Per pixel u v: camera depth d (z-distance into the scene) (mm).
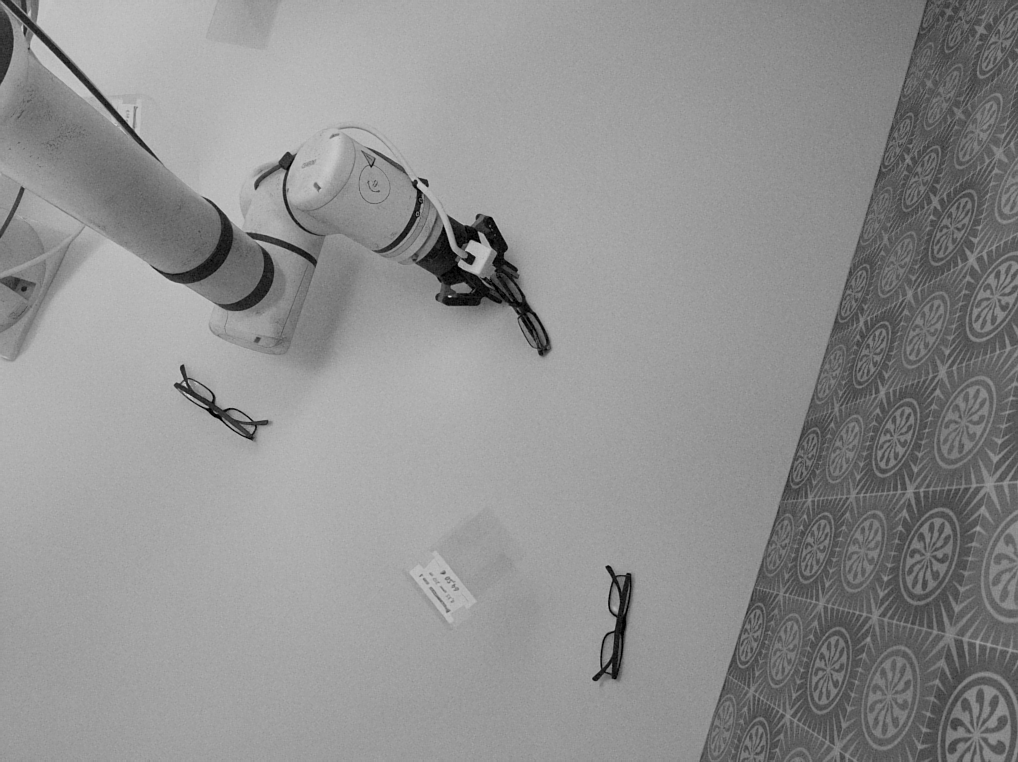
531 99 1160
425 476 1063
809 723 742
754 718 876
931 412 726
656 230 1122
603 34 1178
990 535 570
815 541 888
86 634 1029
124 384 1088
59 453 1072
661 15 1183
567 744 1001
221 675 1019
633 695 1011
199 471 1066
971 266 748
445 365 1090
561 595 1034
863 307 1003
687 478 1060
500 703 1011
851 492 840
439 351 1093
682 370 1086
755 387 1081
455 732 1005
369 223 880
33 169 572
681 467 1063
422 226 915
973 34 948
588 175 1138
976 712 514
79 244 1125
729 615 1028
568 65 1169
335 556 1045
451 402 1080
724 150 1143
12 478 1066
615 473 1062
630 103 1157
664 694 1011
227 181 1140
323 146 845
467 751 1001
